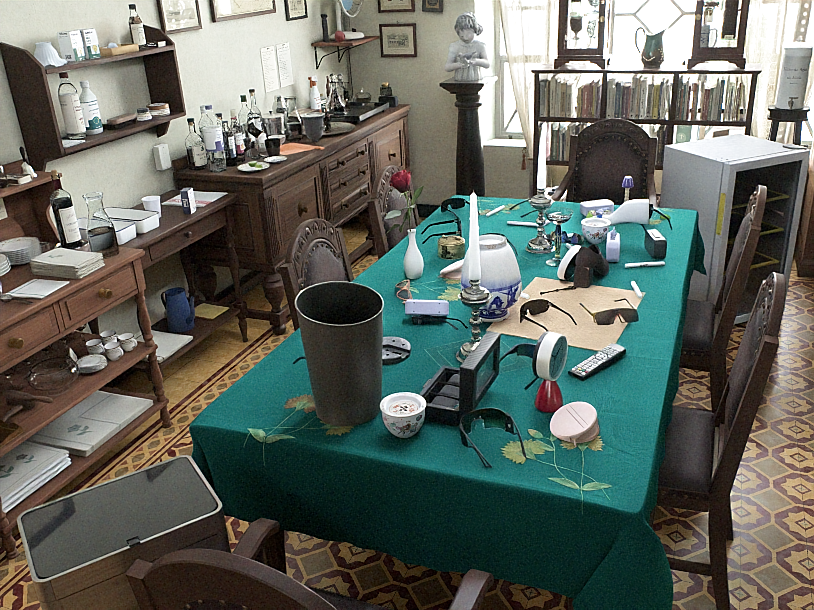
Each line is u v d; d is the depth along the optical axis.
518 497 1.631
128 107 3.568
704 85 4.277
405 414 1.783
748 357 1.995
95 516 1.637
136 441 3.226
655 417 1.856
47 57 2.955
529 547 1.664
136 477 1.756
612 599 1.585
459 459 1.743
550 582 1.708
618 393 1.966
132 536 1.573
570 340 2.238
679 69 4.285
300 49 4.918
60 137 2.991
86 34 3.124
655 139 3.828
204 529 1.624
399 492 1.751
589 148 3.961
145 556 1.568
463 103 4.879
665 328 2.281
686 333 2.842
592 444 1.771
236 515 1.996
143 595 1.268
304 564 2.519
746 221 2.728
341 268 2.764
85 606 1.531
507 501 1.643
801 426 3.082
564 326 2.322
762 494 2.719
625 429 1.819
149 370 3.359
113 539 1.568
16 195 3.010
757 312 2.061
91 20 3.308
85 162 3.364
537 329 2.313
